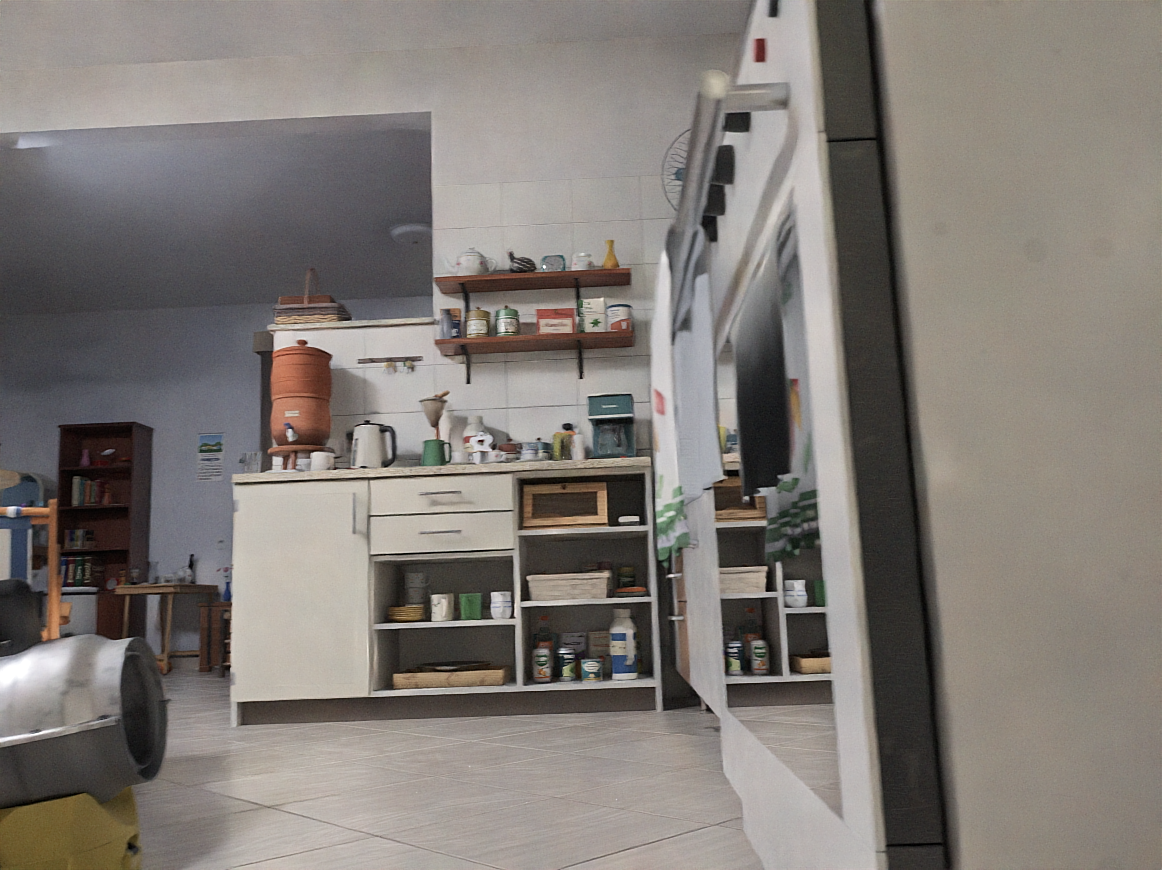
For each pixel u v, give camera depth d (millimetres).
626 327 4051
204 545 7695
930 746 531
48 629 3641
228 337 7965
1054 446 540
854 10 602
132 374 7938
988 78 577
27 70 4478
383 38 4344
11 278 7190
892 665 539
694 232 872
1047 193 564
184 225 6338
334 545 3602
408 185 5868
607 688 3557
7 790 1254
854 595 534
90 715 1270
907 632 541
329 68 4435
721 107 649
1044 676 521
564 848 1614
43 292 7523
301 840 1743
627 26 4325
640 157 4322
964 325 553
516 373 4179
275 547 3607
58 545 5702
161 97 4437
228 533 7705
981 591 529
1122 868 504
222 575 7652
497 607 3628
